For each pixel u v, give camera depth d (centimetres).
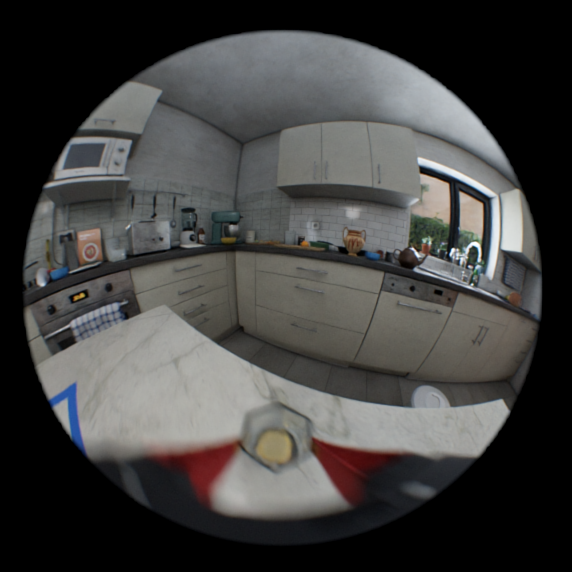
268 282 105.0
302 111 69.1
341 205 113.8
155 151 52.1
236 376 24.2
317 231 132.6
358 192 88.1
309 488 5.4
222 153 113.9
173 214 92.9
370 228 108.4
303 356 116.9
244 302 122.8
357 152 65.1
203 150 92.0
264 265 102.4
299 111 69.6
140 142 35.2
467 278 64.1
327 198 117.3
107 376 11.5
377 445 9.6
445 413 8.3
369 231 109.8
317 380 91.3
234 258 116.7
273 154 122.0
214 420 14.4
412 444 7.0
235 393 20.4
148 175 59.4
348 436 12.5
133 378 15.2
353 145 63.7
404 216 88.5
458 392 38.4
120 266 37.2
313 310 95.1
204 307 96.7
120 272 38.0
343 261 74.8
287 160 90.2
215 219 120.0
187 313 78.9
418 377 71.6
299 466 8.8
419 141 46.2
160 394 15.2
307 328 96.6
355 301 80.4
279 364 106.9
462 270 66.6
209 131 82.8
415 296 61.1
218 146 104.0
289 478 7.0
